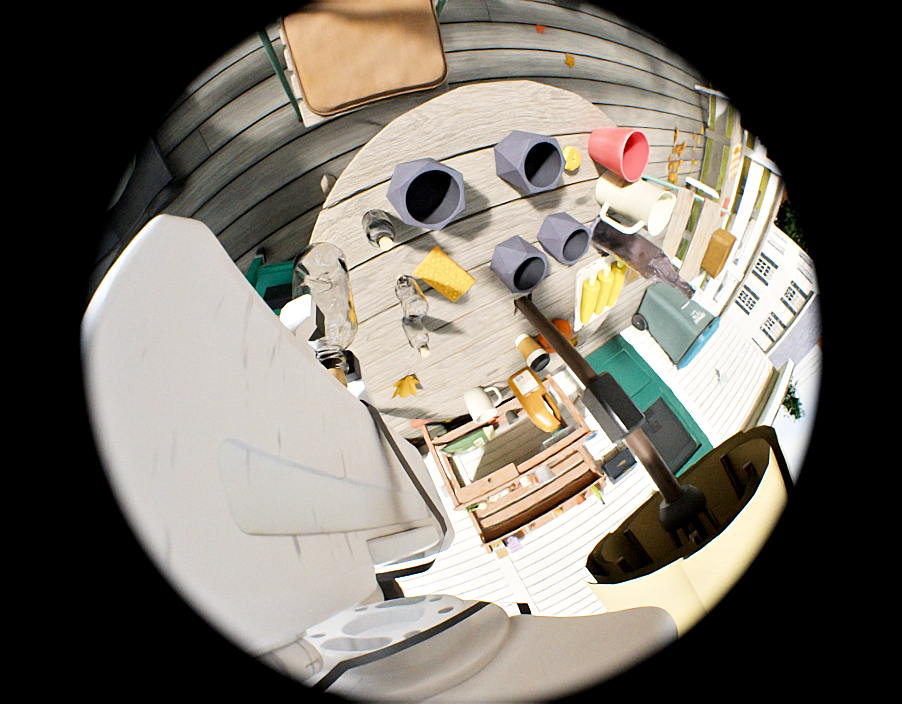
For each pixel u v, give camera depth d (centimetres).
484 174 36.1
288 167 68.5
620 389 41.3
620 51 56.9
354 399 9.6
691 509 23.8
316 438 5.7
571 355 49.9
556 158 31.6
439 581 188.7
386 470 9.8
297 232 88.1
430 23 23.8
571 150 35.2
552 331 54.4
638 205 37.1
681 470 186.7
